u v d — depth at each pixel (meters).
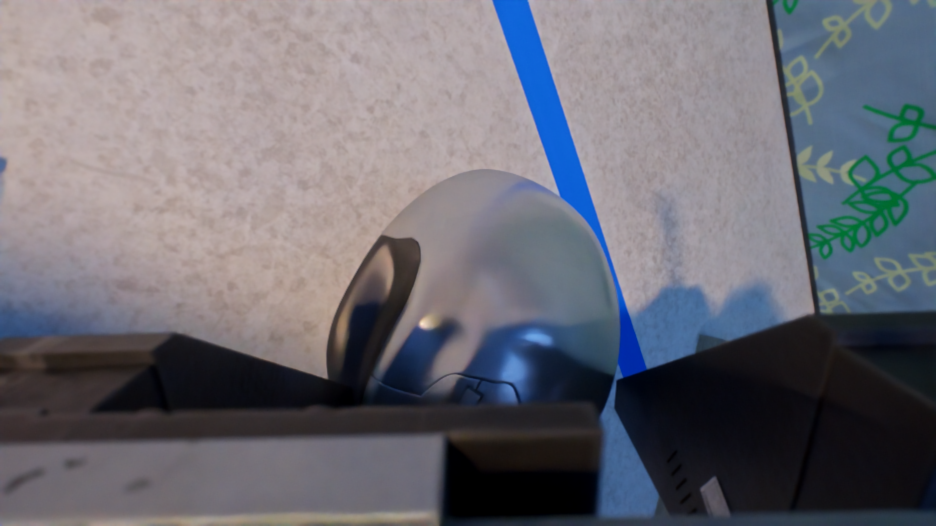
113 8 0.117
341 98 0.151
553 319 0.122
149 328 0.127
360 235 0.158
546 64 0.198
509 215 0.142
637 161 0.238
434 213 0.150
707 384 0.085
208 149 0.131
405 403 0.129
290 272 0.146
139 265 0.124
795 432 0.062
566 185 0.211
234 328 0.139
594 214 0.223
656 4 0.236
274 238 0.143
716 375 0.082
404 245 0.150
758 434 0.070
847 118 0.296
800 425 0.061
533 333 0.119
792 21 0.292
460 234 0.138
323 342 0.154
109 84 0.118
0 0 0.106
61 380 0.054
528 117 0.195
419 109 0.167
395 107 0.162
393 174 0.163
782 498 0.065
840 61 0.284
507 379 0.117
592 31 0.212
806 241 0.357
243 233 0.138
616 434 0.246
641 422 0.121
